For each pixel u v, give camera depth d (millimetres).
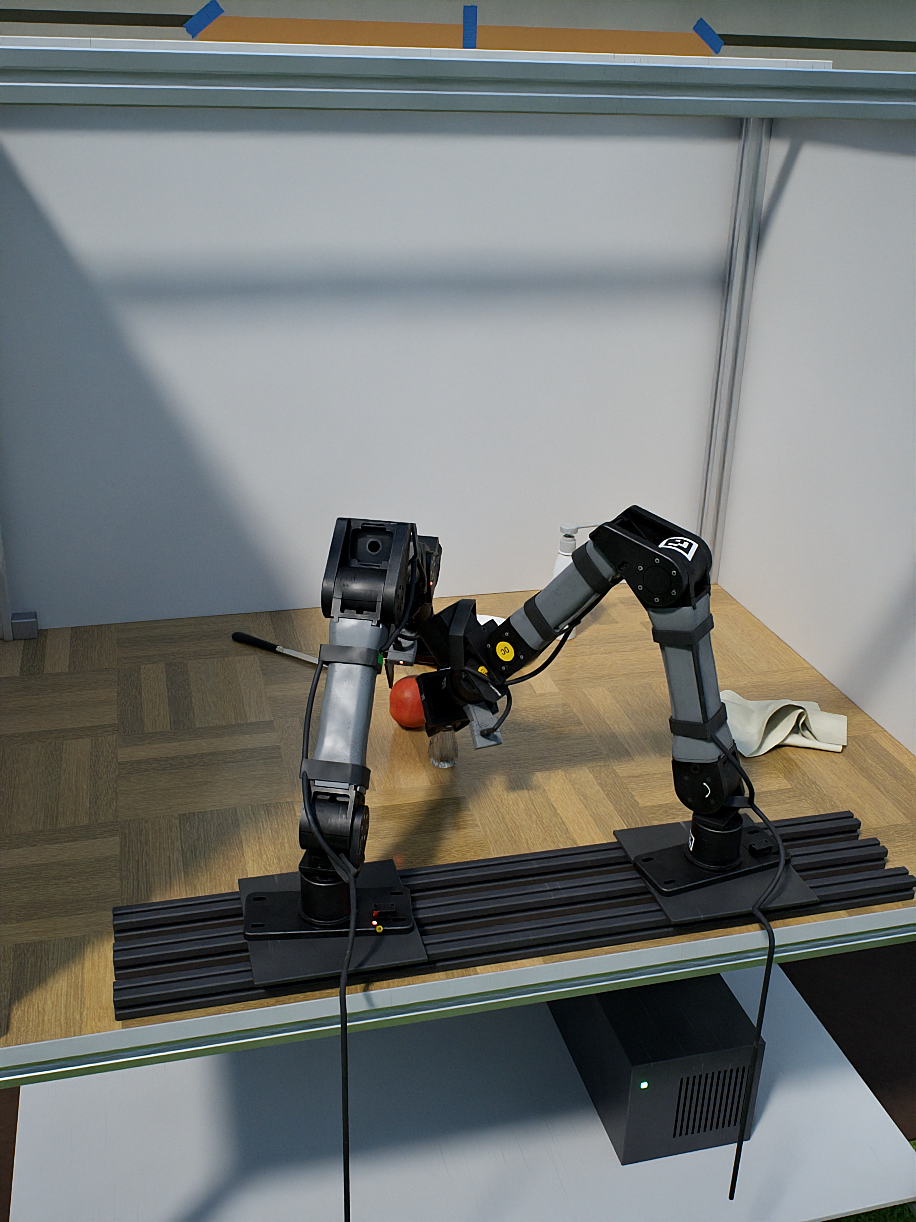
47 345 1969
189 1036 1301
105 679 1989
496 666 1559
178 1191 1789
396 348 2114
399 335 2106
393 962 1327
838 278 1924
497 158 2028
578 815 1662
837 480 1974
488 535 2300
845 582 1975
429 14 2041
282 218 1982
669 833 1564
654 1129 1835
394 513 2235
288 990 1324
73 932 1414
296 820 1634
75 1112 1918
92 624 2176
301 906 1380
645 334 2218
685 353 2252
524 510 2298
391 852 1573
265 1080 1989
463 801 1687
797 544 2112
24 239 1899
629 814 1667
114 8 1916
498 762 1783
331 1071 2011
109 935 1411
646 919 1414
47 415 2013
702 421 2316
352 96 970
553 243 2109
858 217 1858
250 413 2096
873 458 1872
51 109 1836
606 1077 1886
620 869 1539
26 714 1877
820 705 1969
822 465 2014
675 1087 1810
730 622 2257
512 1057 2049
